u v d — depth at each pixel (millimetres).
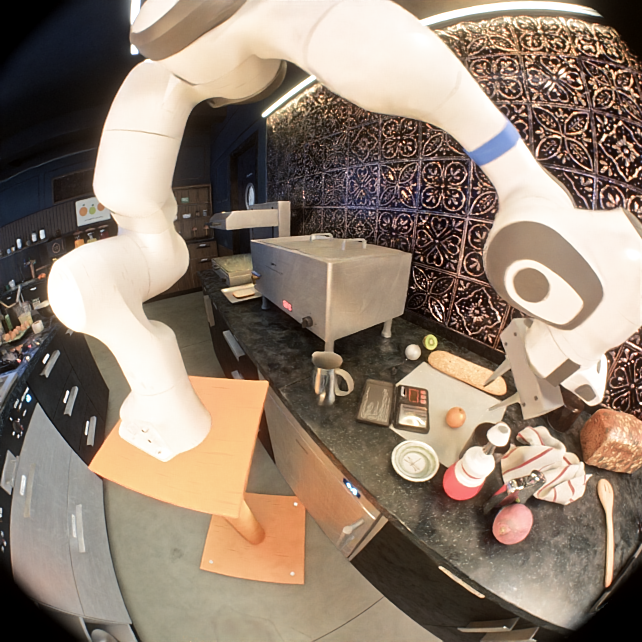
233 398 506
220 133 2735
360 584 577
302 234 1527
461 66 106
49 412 552
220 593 479
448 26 359
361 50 97
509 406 496
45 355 649
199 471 326
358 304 657
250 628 340
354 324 678
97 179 168
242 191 2539
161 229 263
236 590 512
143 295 272
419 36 81
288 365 695
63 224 2270
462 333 783
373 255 653
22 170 1092
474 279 702
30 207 1694
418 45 87
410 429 463
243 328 898
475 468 269
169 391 328
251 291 1251
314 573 636
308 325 670
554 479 245
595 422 281
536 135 375
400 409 520
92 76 771
